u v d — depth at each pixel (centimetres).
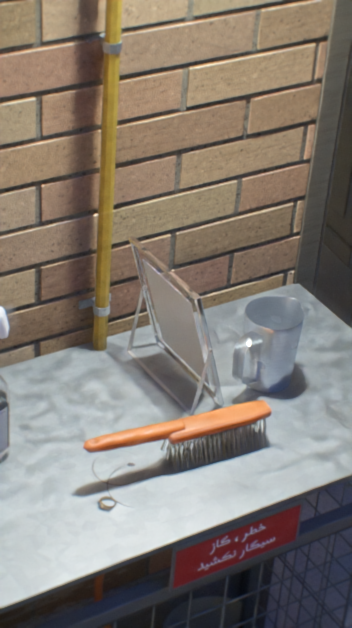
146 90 192.9
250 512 184.4
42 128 187.2
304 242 226.5
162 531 180.0
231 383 207.2
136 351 212.2
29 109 184.1
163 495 185.7
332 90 211.0
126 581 252.0
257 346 201.0
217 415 191.0
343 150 397.1
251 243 220.8
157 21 187.6
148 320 218.1
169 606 263.3
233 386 206.6
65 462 189.8
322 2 201.2
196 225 212.6
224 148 206.7
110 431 195.9
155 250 210.4
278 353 201.0
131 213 203.9
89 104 189.0
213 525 181.7
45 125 187.0
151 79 192.4
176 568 182.2
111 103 186.7
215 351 213.6
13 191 190.5
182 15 189.3
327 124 214.4
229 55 197.7
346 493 360.3
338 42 206.3
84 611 182.5
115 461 190.7
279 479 190.1
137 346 213.3
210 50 195.1
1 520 179.7
